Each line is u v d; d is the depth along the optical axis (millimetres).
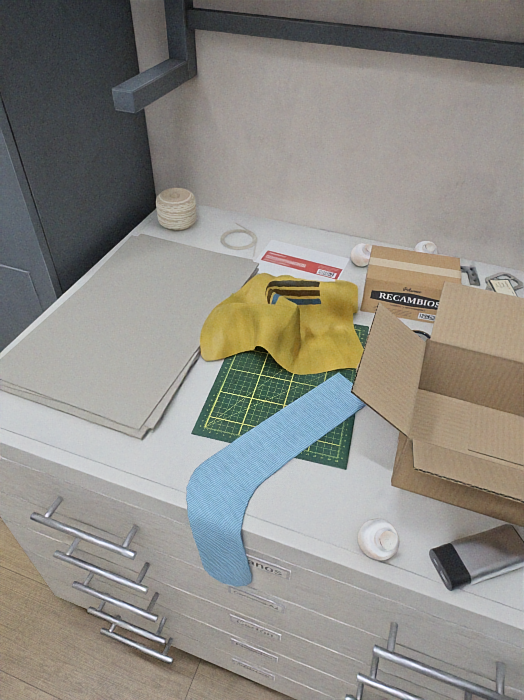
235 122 1030
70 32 820
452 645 617
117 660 1154
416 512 628
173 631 1022
